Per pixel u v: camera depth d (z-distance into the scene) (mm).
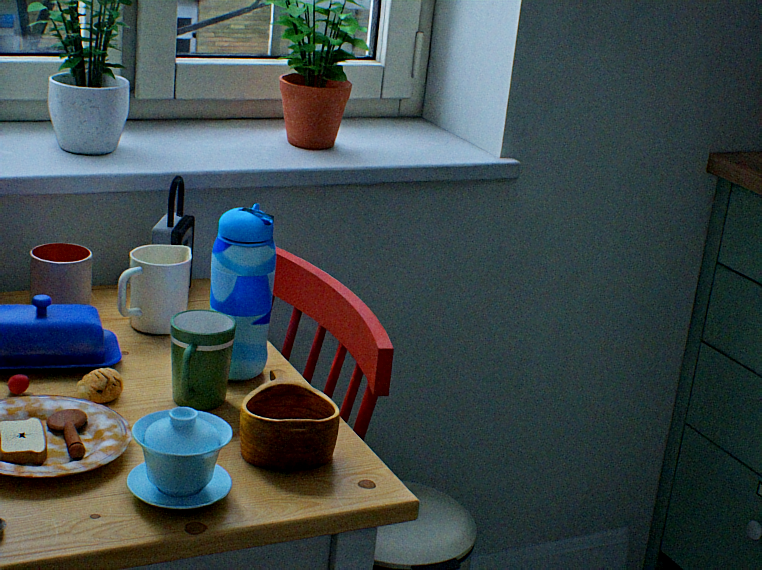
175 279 1692
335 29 2051
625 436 2494
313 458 1401
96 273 1898
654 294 2400
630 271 2354
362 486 1394
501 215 2184
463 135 2242
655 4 2174
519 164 2134
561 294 2301
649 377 2468
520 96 2118
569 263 2285
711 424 2426
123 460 1394
